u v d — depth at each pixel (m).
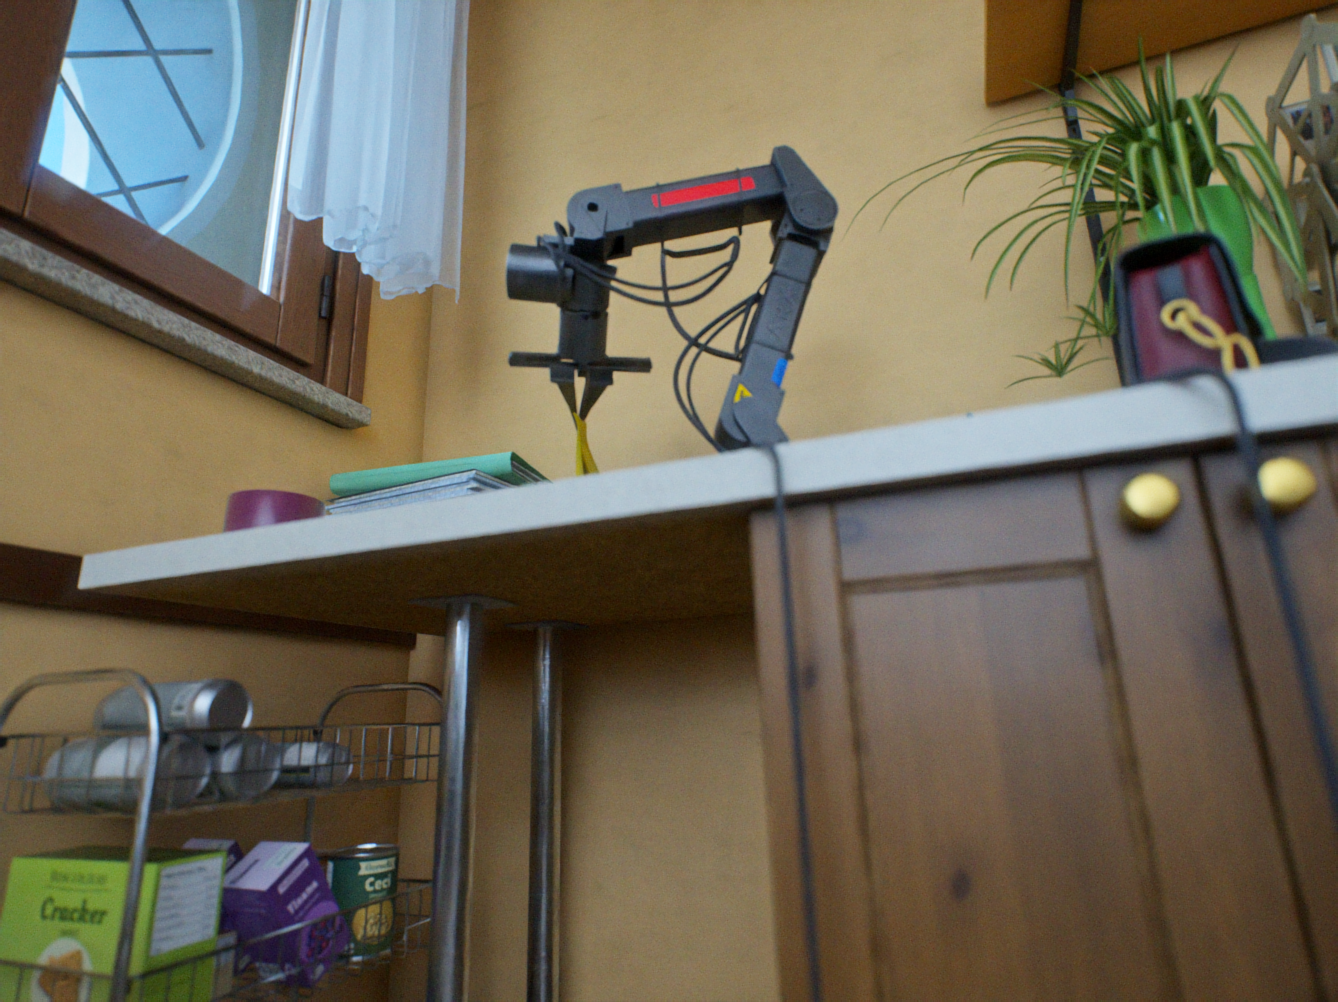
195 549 0.753
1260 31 1.113
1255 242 1.047
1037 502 0.496
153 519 0.995
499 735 1.300
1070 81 1.153
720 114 1.451
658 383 1.354
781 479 0.516
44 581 0.854
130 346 0.997
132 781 0.701
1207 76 1.126
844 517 0.542
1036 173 1.188
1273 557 0.398
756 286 1.328
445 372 1.554
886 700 0.507
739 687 1.164
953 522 0.513
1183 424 0.452
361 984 1.211
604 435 1.370
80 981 0.688
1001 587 0.497
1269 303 1.022
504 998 1.183
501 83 1.706
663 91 1.519
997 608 0.495
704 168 1.434
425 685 1.093
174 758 0.699
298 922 0.810
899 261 1.238
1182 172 0.782
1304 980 0.391
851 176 1.311
